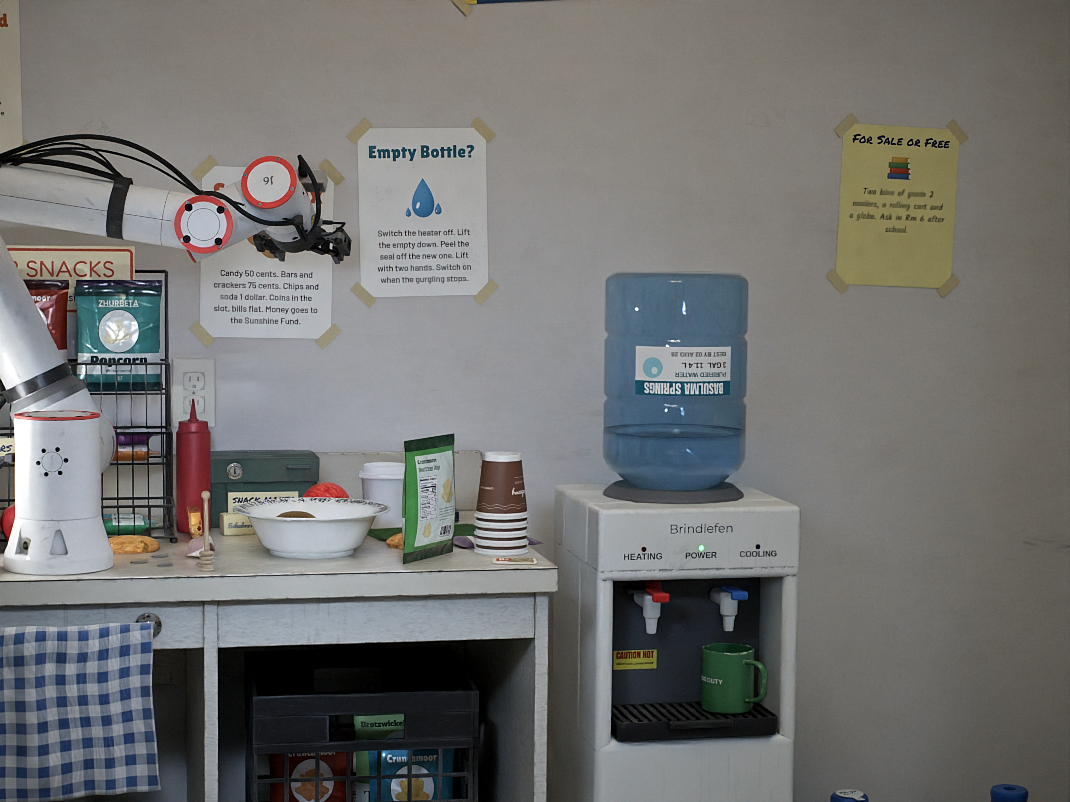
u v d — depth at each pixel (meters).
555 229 3.528
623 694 3.281
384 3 3.436
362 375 3.481
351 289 3.464
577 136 3.523
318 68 3.423
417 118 3.464
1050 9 3.680
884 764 3.736
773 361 3.628
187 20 3.373
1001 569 3.751
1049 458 3.752
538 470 3.558
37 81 3.333
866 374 3.666
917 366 3.685
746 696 3.217
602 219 3.544
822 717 3.704
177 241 2.844
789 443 3.647
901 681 3.729
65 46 3.337
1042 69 3.686
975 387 3.711
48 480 2.824
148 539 3.041
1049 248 3.718
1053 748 3.803
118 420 3.405
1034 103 3.688
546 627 2.962
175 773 3.473
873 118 3.629
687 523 3.155
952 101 3.656
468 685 3.108
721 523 3.166
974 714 3.764
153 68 3.368
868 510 3.688
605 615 3.144
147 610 2.848
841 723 3.712
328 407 3.474
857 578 3.695
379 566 2.922
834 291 3.641
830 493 3.671
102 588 2.807
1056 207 3.714
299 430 3.467
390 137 3.456
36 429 2.820
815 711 3.700
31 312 2.975
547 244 3.528
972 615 3.747
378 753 3.035
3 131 3.327
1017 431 3.735
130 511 3.395
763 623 3.298
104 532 2.887
